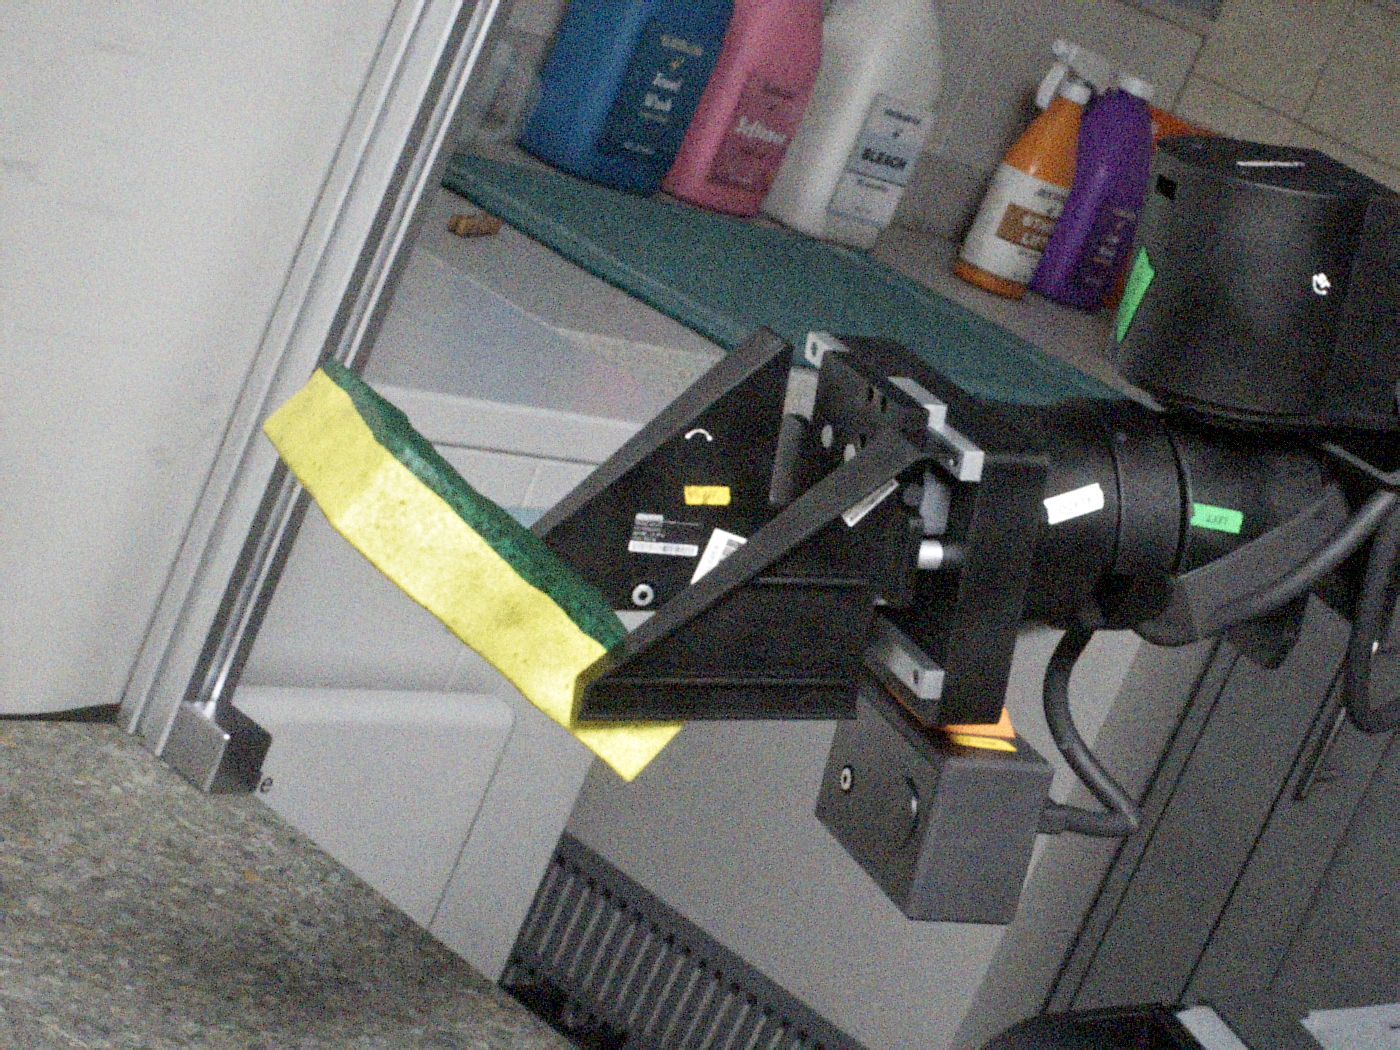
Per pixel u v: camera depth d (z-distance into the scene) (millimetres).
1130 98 3210
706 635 749
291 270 1251
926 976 2928
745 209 2795
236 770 1245
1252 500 817
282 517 1246
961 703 771
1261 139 3530
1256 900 2839
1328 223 788
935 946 2925
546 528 803
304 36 1187
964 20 3210
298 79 1196
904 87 2856
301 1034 1073
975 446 752
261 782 1608
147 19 1122
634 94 2592
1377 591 826
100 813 1176
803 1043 2999
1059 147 3038
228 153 1183
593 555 810
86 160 1132
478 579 709
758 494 823
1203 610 817
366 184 1205
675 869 3090
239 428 1235
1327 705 2811
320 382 741
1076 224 3195
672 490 812
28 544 1195
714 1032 3055
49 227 1133
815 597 758
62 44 1104
